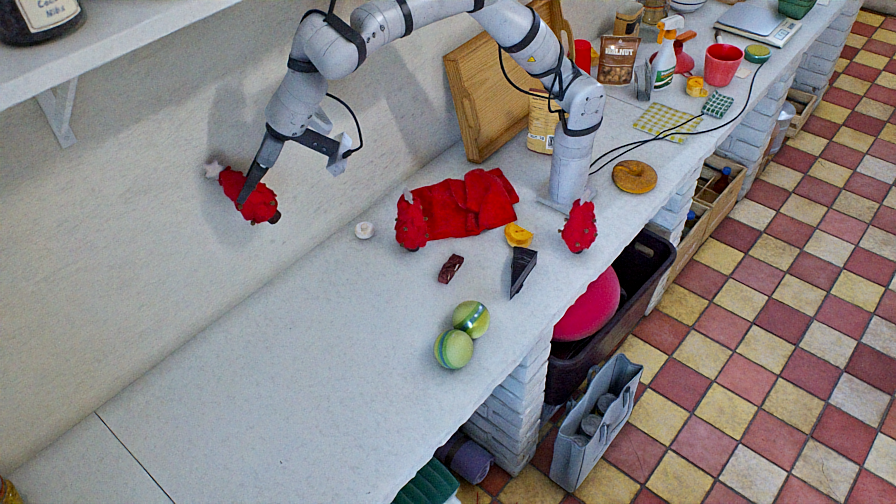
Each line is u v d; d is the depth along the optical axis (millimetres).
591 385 1914
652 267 2069
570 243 1503
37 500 1176
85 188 1074
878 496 1897
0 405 1135
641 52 2170
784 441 2026
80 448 1245
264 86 1258
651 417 2100
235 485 1183
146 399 1315
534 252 1500
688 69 2071
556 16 1882
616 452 2022
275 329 1426
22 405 1169
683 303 2416
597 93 1428
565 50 2112
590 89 1417
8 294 1055
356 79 1442
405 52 1525
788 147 3027
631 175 1687
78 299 1159
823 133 3090
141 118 1093
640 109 1945
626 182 1675
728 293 2441
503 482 1970
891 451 1990
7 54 629
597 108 1458
